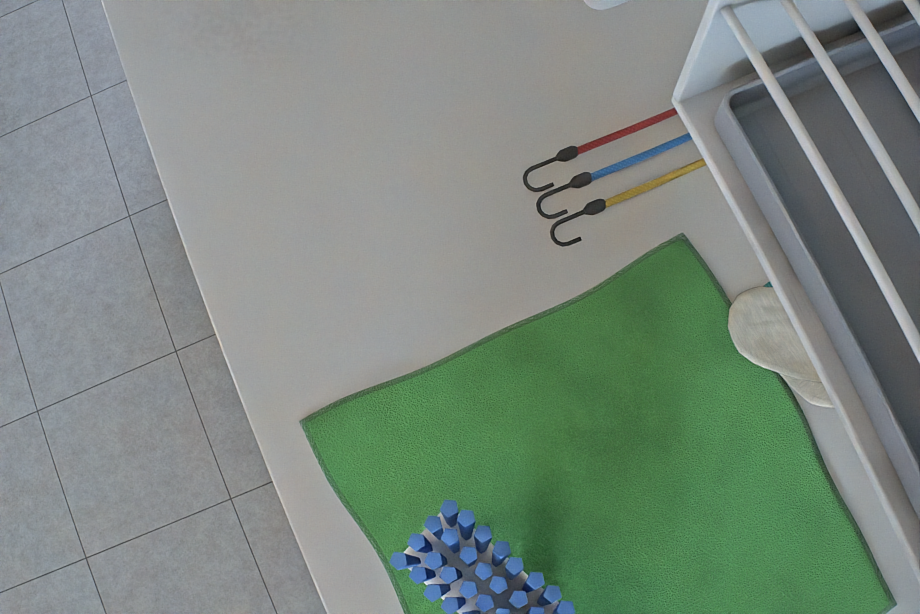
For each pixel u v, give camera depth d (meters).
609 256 0.927
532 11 1.003
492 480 0.868
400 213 0.943
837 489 0.857
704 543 0.848
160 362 1.830
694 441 0.874
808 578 0.837
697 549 0.847
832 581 0.834
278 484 0.873
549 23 0.998
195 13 1.011
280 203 0.948
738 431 0.876
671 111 0.959
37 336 1.849
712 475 0.865
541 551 0.850
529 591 0.748
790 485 0.860
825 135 0.512
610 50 0.989
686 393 0.887
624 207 0.940
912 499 0.452
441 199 0.946
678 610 0.832
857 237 0.401
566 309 0.910
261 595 1.707
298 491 0.871
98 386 1.819
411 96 0.977
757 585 0.836
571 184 0.938
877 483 0.464
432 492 0.866
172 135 0.971
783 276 0.494
